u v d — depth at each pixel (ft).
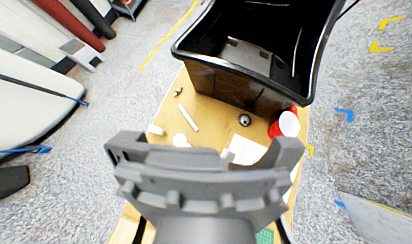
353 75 4.171
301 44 0.864
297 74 0.779
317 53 0.682
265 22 1.223
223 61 0.672
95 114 4.247
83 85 4.297
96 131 4.036
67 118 4.265
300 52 0.830
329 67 4.345
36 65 3.488
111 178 3.533
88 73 4.912
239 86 0.904
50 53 4.578
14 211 3.452
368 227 2.819
